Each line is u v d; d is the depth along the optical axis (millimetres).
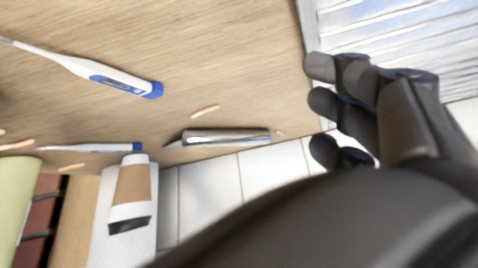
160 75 237
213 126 397
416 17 211
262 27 201
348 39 222
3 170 340
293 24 204
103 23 168
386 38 224
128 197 410
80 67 189
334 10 177
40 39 171
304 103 376
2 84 207
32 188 359
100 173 549
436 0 193
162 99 283
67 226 621
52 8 150
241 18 187
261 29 203
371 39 225
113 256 426
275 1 178
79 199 647
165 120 340
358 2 175
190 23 182
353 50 232
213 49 215
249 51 228
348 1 178
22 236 615
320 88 103
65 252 592
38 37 169
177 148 477
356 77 75
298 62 262
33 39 170
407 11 195
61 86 225
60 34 170
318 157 96
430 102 51
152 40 192
